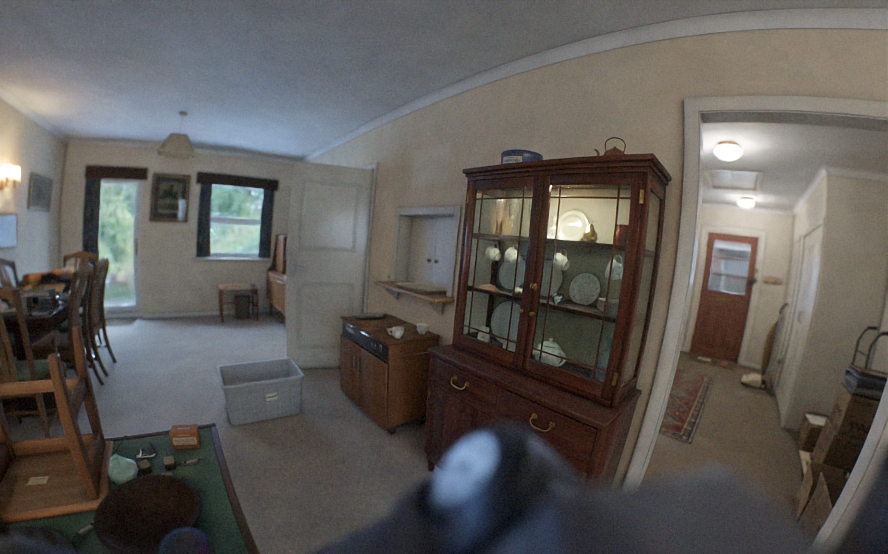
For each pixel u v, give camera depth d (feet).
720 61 3.273
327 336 10.104
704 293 15.223
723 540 0.309
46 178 6.299
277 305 13.856
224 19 3.899
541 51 5.195
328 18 4.390
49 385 1.490
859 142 4.168
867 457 2.054
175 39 4.067
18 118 3.937
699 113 3.634
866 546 0.196
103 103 5.727
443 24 4.654
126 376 6.680
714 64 3.345
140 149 10.181
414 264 9.115
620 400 3.935
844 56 1.983
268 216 15.358
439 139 7.609
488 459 0.715
